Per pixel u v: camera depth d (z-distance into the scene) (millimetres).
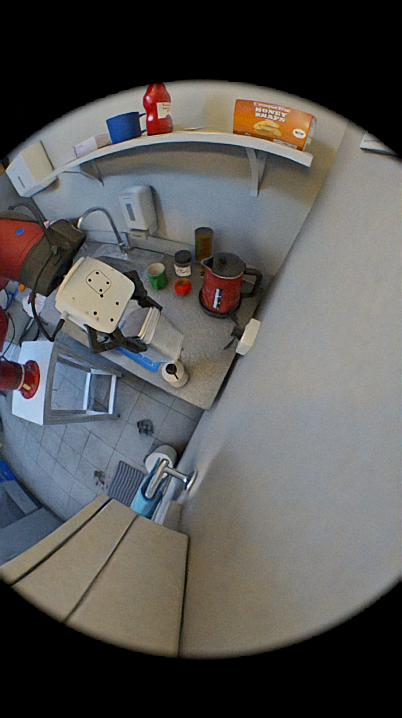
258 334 421
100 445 1398
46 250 122
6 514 653
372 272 55
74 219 621
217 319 680
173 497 447
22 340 1614
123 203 414
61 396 1481
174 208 484
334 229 116
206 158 251
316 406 79
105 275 208
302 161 101
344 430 51
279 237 447
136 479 1338
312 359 104
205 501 166
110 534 88
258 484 92
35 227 101
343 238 93
